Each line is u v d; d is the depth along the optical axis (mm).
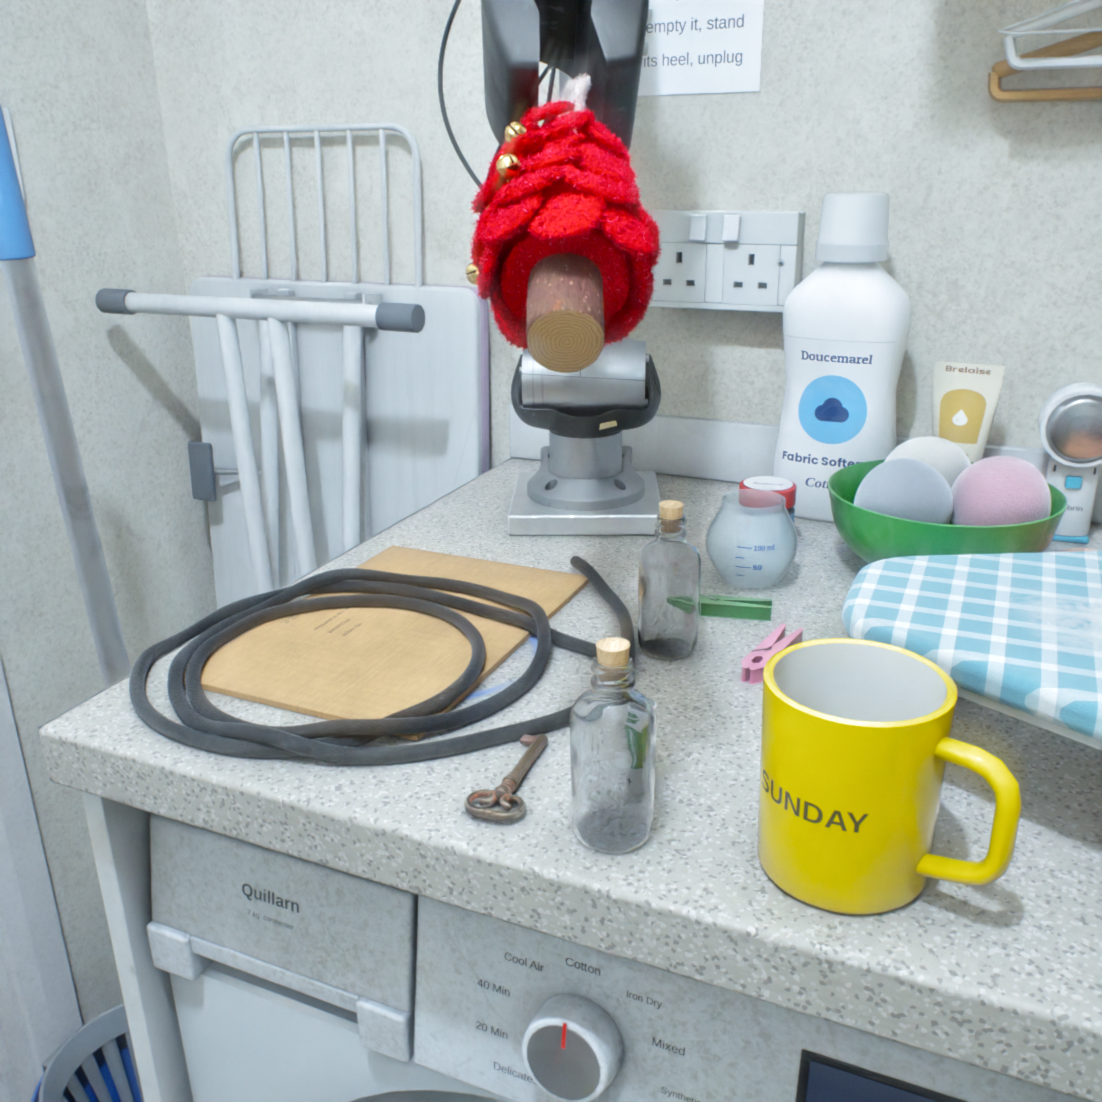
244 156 1161
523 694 641
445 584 776
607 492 910
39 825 1167
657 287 980
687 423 1034
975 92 850
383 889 603
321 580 769
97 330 1148
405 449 1150
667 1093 546
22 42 1021
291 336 1160
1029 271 877
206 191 1197
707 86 933
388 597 750
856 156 903
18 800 1119
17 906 1139
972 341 913
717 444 1028
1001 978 417
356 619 736
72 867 1218
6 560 1083
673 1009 536
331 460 1196
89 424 1155
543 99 1000
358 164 1105
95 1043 1198
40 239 1069
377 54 1056
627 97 483
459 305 1076
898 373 880
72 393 1129
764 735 459
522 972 571
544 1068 549
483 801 525
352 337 1101
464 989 589
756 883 473
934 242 900
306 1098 691
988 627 513
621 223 402
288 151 1117
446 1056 603
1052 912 453
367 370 1143
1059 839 500
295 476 1083
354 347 1103
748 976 454
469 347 1084
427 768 566
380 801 538
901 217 904
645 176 984
